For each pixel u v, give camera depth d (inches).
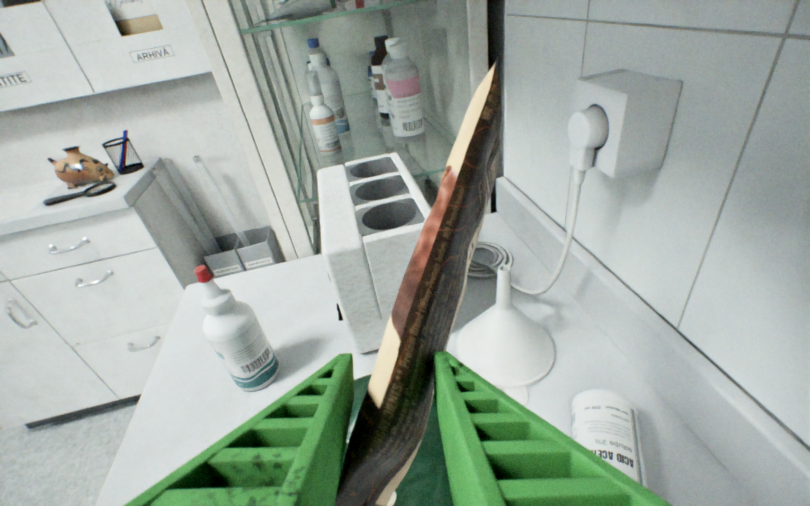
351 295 17.17
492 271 23.22
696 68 11.48
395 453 4.04
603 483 2.16
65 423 63.63
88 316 51.92
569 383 16.73
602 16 14.69
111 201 43.83
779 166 9.91
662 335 14.77
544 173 21.89
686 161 12.58
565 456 2.48
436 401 4.37
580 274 19.44
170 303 53.39
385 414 3.82
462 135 6.07
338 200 19.30
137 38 45.01
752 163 10.55
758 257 11.00
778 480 11.34
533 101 21.19
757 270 11.12
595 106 13.52
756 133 10.26
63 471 56.56
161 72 47.26
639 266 15.97
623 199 15.96
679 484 13.07
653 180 14.14
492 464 2.48
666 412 15.10
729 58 10.49
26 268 46.75
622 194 15.95
